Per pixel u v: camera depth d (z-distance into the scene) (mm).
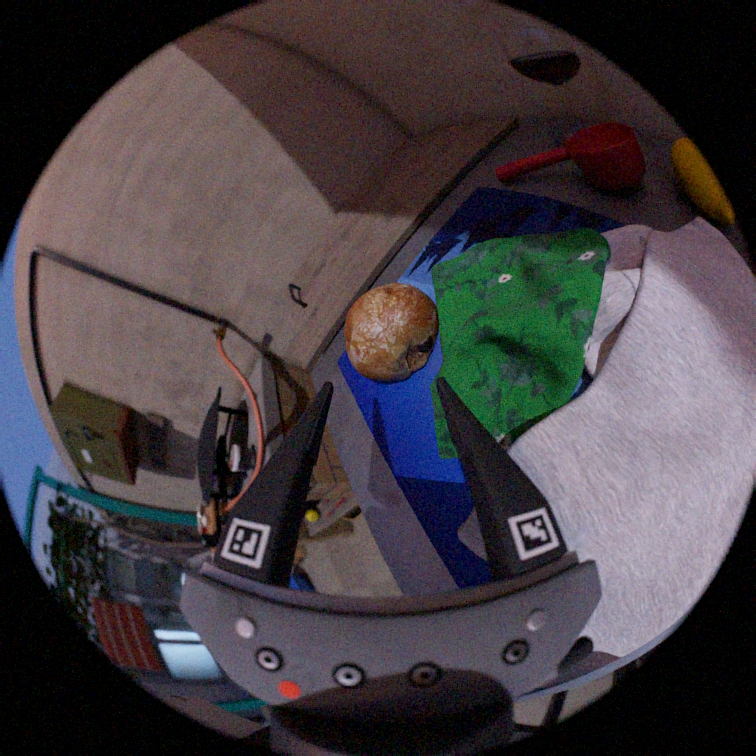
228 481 655
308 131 352
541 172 142
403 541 162
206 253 466
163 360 574
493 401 133
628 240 65
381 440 213
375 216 346
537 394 120
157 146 162
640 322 56
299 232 563
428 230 252
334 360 315
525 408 126
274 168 398
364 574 1020
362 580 1011
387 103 318
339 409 275
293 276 648
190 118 159
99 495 631
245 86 162
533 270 123
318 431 104
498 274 161
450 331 176
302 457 84
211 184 344
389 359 182
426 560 141
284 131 327
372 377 201
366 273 299
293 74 184
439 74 154
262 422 497
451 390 122
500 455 77
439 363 191
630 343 64
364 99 315
